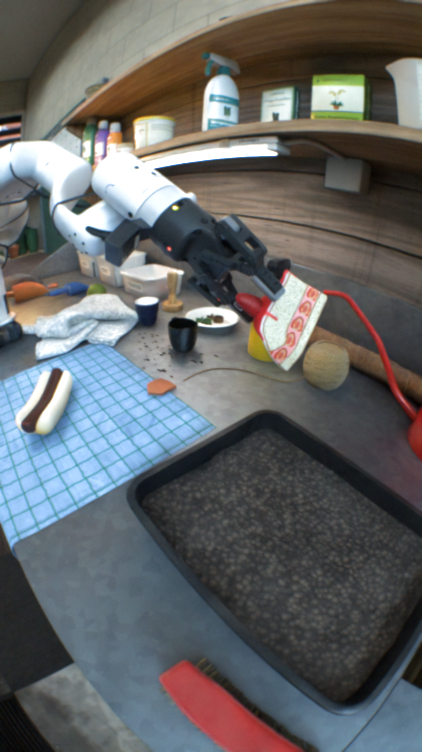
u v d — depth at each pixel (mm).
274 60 364
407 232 435
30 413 368
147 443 404
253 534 268
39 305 860
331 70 316
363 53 238
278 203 609
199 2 302
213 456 347
